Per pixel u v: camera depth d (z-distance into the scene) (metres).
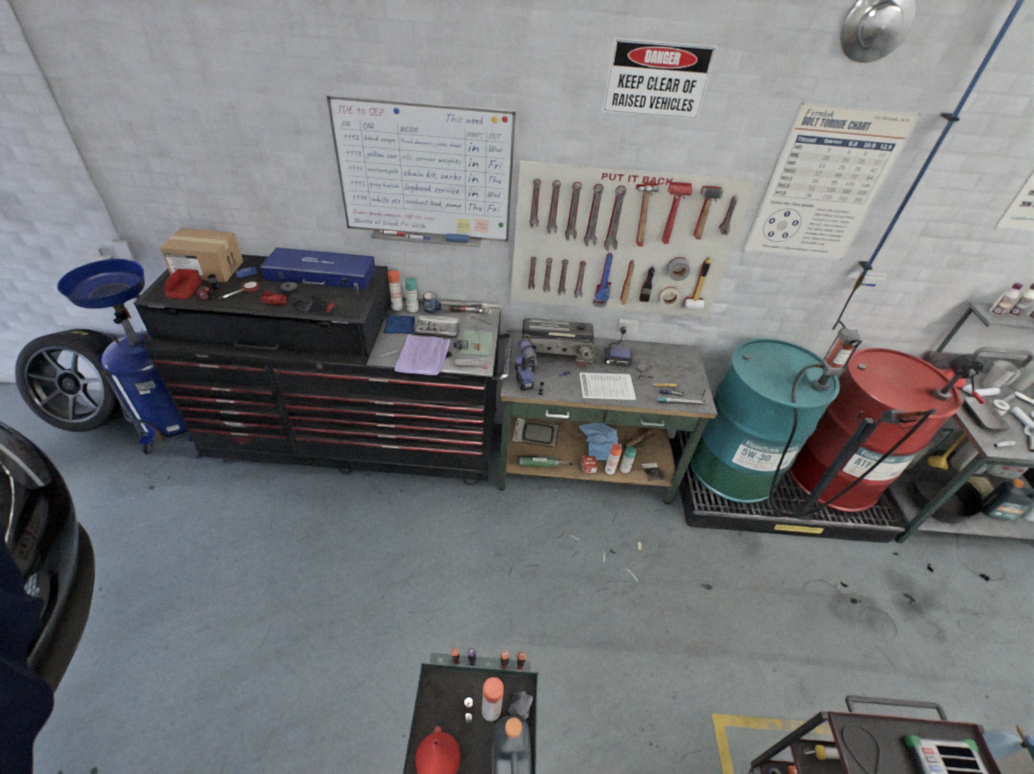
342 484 3.638
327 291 2.977
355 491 3.604
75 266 3.371
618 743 2.649
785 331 3.389
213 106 2.679
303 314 2.822
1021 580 3.420
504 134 2.675
